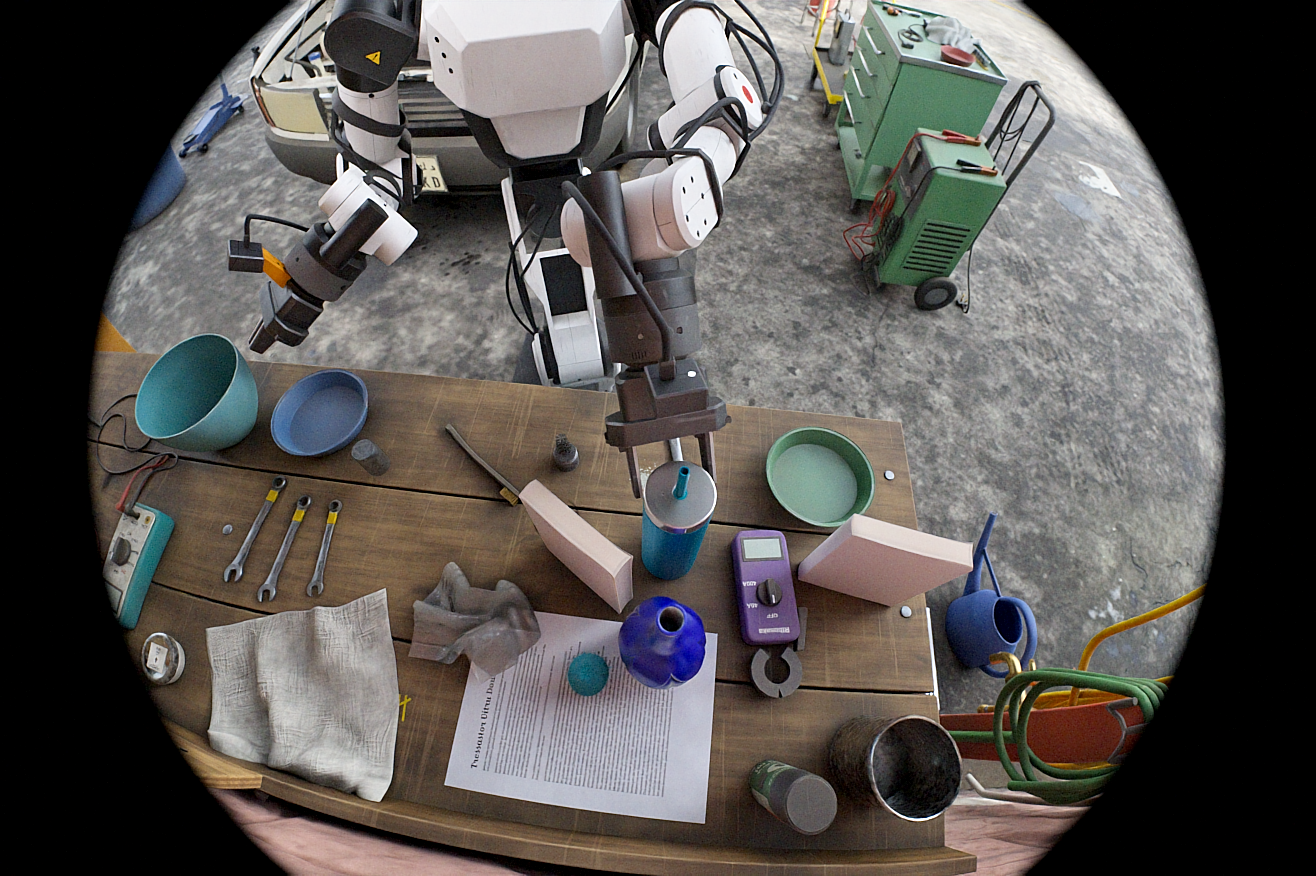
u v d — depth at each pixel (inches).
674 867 17.06
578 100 26.72
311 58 68.87
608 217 14.77
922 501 65.55
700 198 16.30
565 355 43.34
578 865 16.98
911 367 76.79
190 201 95.63
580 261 17.85
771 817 20.16
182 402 27.17
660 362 14.38
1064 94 140.94
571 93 26.20
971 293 85.91
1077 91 145.70
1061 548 62.57
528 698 22.28
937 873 16.76
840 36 111.13
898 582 21.75
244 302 79.74
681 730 21.86
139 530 23.45
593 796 20.40
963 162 63.53
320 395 29.28
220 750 18.53
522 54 23.34
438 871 15.29
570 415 29.87
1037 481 67.52
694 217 15.92
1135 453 70.49
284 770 18.97
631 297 16.26
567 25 22.60
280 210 92.50
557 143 29.59
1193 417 74.83
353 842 16.25
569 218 16.91
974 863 16.83
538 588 24.82
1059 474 68.18
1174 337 84.62
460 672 22.72
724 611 24.57
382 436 28.74
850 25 108.54
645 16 25.04
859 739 19.37
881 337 79.59
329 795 17.68
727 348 77.26
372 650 22.86
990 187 63.14
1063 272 90.90
